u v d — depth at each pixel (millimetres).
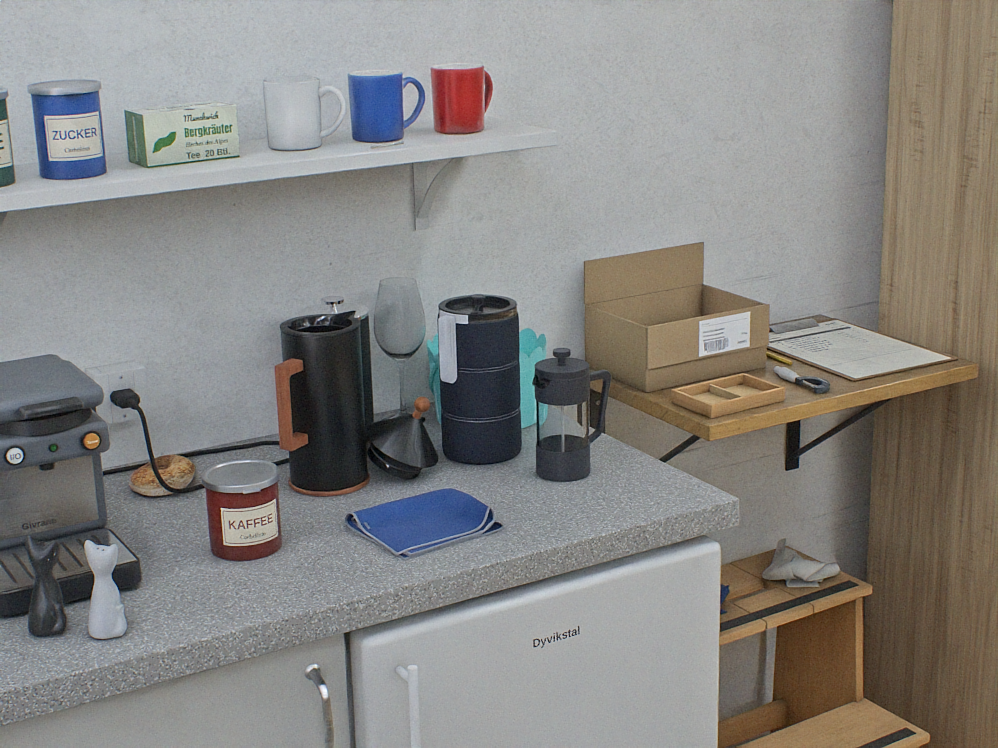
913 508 2995
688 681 2230
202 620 1868
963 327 2807
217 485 2000
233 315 2418
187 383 2407
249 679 1911
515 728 2091
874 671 3172
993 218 2704
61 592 1856
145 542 2096
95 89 2059
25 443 1852
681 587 2180
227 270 2396
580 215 2698
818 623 3010
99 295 2304
